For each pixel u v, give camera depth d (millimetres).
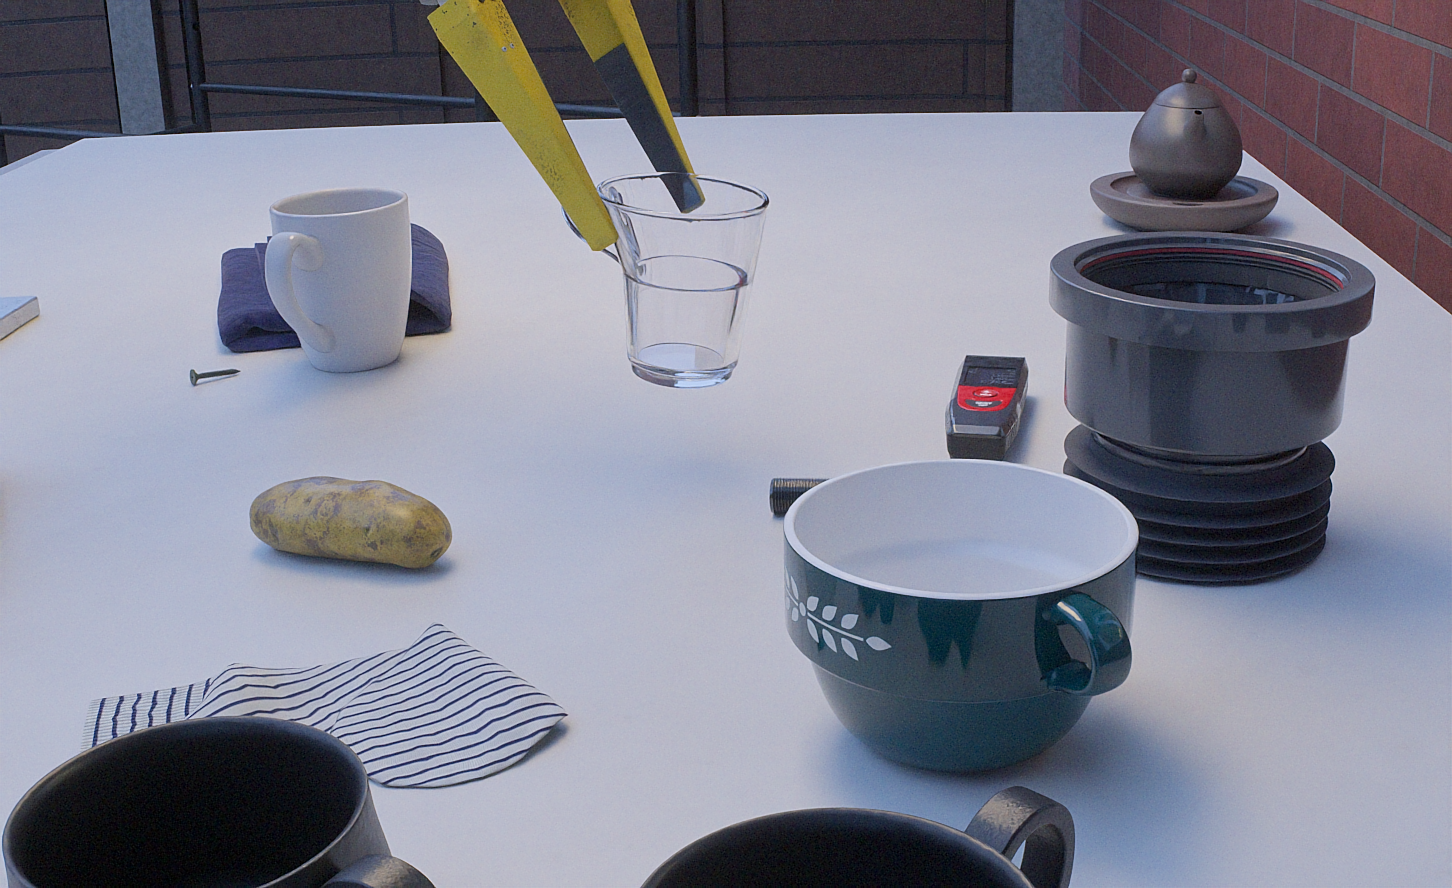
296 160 1698
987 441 815
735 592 699
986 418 827
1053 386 940
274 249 932
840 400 927
